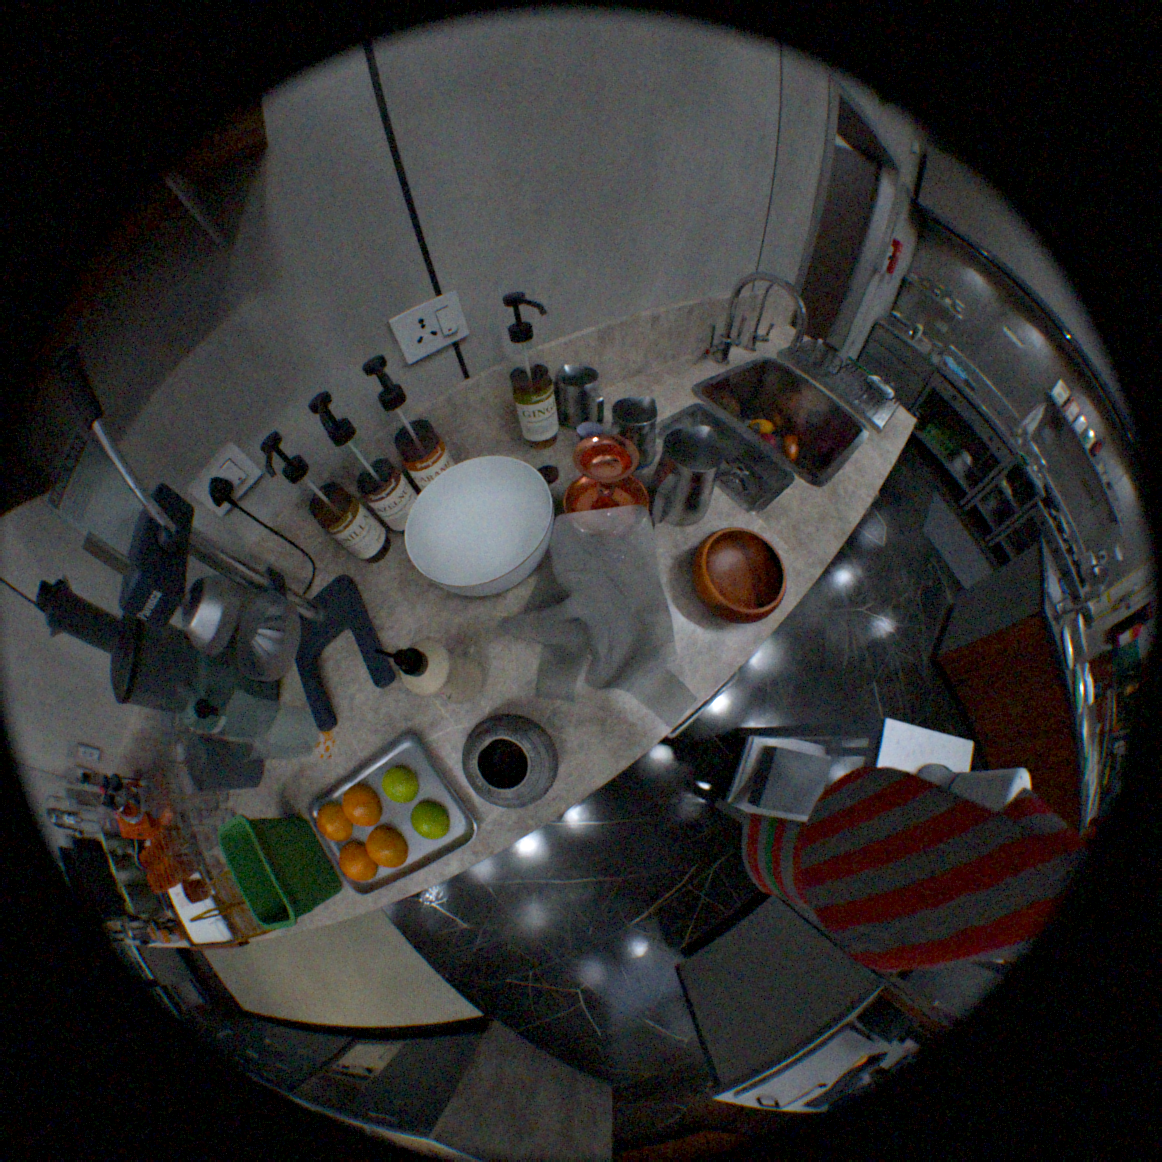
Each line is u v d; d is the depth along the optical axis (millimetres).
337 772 426
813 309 1295
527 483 536
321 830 353
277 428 340
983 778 217
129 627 182
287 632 319
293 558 501
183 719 276
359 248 221
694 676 457
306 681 459
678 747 1266
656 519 497
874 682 1249
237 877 213
